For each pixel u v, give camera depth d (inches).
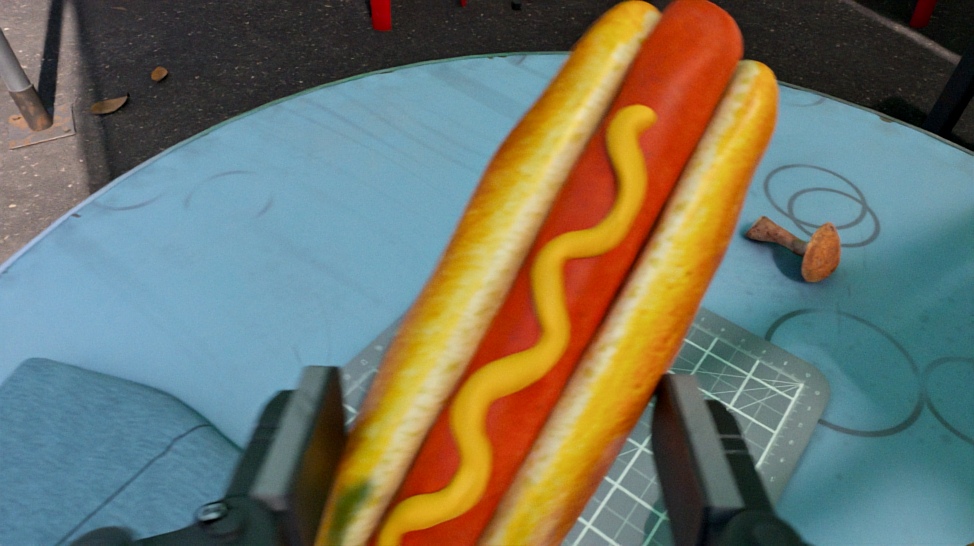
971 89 39.93
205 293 16.32
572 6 89.15
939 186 19.61
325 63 78.34
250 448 5.07
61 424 12.97
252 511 4.34
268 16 85.72
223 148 20.18
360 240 17.65
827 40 84.26
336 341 15.42
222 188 18.95
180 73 76.31
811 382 14.75
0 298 16.09
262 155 19.99
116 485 11.92
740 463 4.99
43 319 15.69
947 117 41.19
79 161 65.35
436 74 23.19
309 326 15.70
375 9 82.45
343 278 16.73
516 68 23.56
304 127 20.97
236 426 13.90
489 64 23.70
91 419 13.02
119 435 12.75
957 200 19.20
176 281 16.56
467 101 22.11
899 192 19.39
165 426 12.93
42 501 11.73
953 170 20.13
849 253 17.67
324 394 5.36
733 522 4.30
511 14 87.32
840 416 14.34
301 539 4.77
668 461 5.41
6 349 15.10
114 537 4.16
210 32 82.70
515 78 23.12
